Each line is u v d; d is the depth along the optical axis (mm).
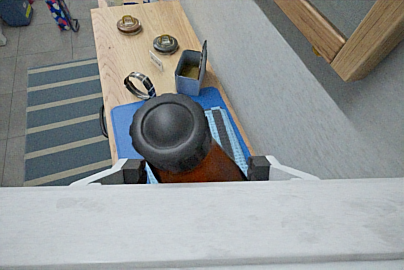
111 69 625
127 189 81
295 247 55
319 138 324
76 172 1446
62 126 1617
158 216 67
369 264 53
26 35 2108
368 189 80
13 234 60
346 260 54
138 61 648
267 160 127
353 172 281
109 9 772
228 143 499
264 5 369
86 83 1842
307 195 77
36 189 83
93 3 2449
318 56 282
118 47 674
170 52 665
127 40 694
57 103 1719
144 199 75
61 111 1683
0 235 60
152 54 614
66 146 1537
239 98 565
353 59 213
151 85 530
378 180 87
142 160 129
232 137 509
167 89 600
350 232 60
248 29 437
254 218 66
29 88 1777
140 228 62
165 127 84
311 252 54
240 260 53
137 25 704
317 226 62
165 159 81
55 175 1427
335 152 301
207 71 645
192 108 88
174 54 674
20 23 2145
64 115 1666
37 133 1574
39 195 78
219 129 517
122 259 52
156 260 52
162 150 82
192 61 631
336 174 310
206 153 95
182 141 83
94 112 1698
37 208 71
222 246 56
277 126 425
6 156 1478
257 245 56
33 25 2190
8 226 63
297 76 335
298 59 324
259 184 84
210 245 56
